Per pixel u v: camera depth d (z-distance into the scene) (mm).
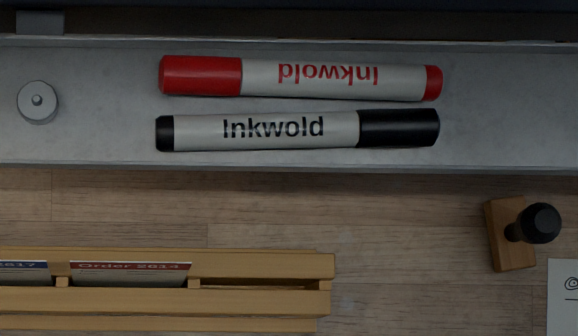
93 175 688
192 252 624
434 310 686
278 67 449
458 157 465
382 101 466
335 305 686
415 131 448
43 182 688
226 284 671
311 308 635
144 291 635
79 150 464
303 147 455
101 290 635
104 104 465
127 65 466
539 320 687
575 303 687
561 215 690
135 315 655
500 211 673
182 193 688
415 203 689
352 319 685
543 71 468
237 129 448
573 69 468
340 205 689
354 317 686
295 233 688
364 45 459
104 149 464
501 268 672
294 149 465
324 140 451
